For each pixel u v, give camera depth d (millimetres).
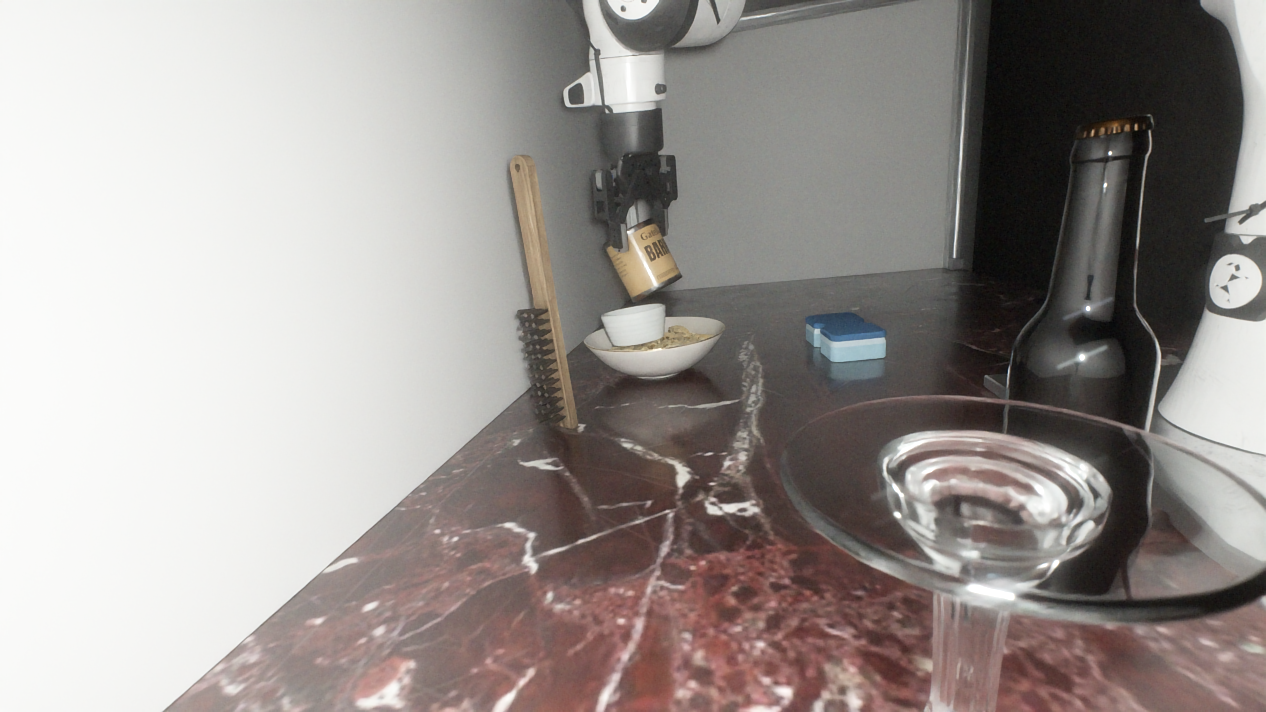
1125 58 1075
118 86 252
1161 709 205
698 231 1406
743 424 516
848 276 1366
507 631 283
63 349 226
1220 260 361
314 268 362
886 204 1313
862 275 1356
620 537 355
